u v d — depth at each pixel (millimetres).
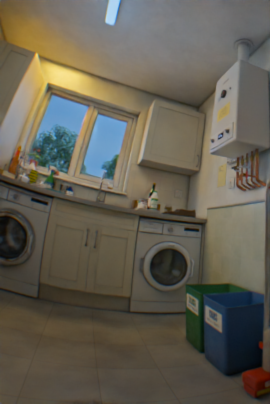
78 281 1352
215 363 834
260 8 1957
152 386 579
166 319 1448
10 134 1736
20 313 806
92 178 2365
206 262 1898
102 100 2711
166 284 1689
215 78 2807
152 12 1991
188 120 2900
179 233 1998
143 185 2530
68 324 934
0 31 2006
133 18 2042
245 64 1927
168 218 1974
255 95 1833
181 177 2818
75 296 1310
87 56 2481
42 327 773
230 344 849
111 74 2772
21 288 1074
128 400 448
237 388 640
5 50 1758
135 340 994
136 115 2986
